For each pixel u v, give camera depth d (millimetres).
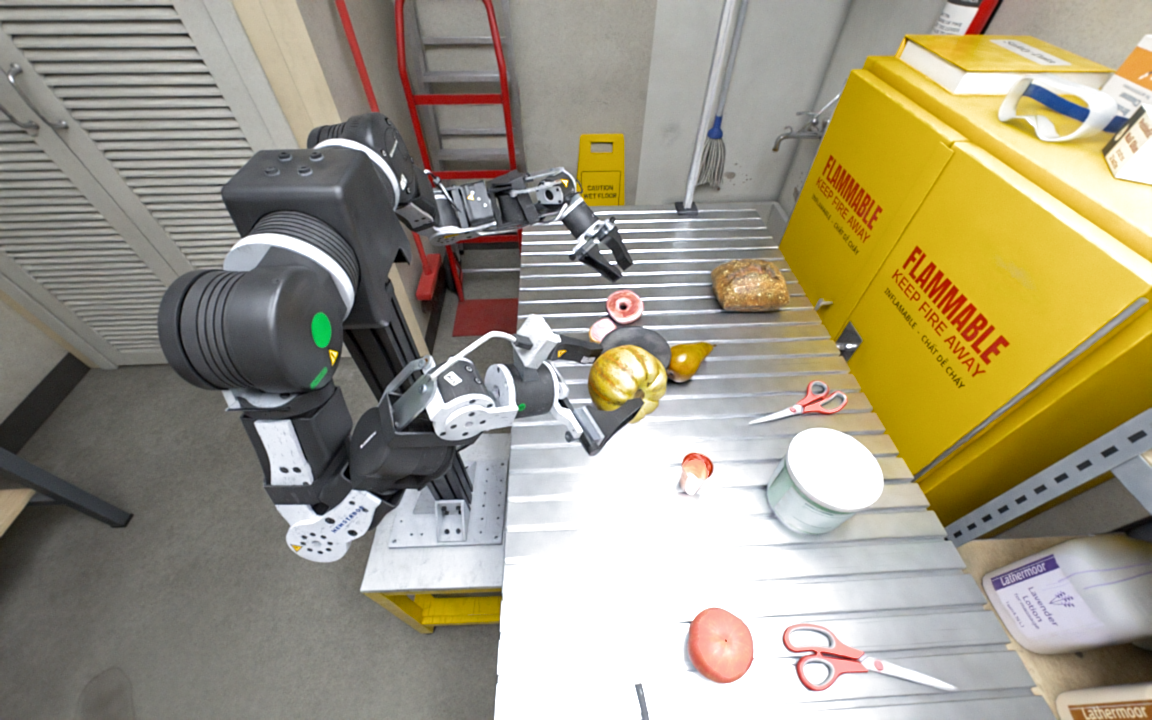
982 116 822
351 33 1154
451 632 1249
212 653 1211
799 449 655
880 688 568
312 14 1073
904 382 937
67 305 1621
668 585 651
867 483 620
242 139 1229
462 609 1152
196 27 1027
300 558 1375
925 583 650
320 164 421
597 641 599
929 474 922
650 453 787
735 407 854
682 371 844
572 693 562
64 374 1769
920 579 654
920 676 570
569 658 586
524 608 625
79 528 1430
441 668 1193
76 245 1438
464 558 925
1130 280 560
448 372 391
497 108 1914
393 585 890
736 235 1238
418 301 1797
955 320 810
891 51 1509
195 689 1159
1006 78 873
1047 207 654
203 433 1665
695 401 863
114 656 1205
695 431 818
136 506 1479
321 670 1188
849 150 1084
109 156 1233
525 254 1176
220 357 330
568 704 555
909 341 920
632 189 2232
